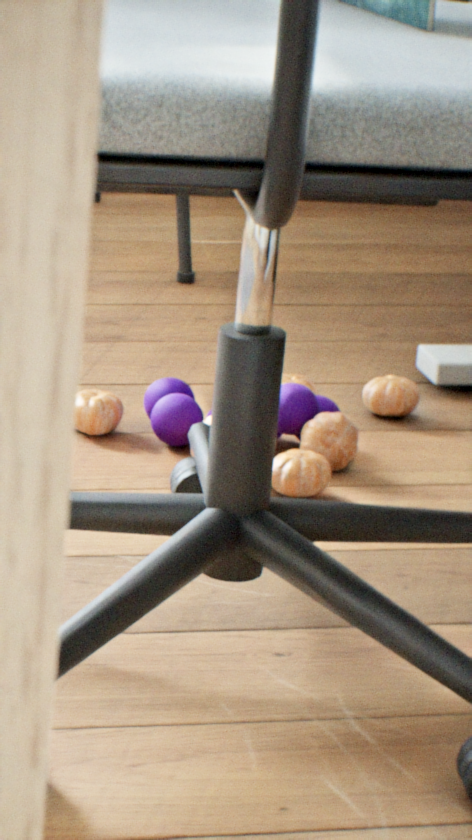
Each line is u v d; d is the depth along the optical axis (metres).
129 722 1.467
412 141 1.190
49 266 0.250
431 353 2.221
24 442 0.265
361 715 1.491
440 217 3.015
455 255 2.801
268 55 1.271
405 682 1.545
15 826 0.303
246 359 1.466
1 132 0.240
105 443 2.019
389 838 1.327
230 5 1.488
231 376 1.476
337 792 1.382
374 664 1.573
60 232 0.248
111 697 1.503
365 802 1.370
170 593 1.459
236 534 1.514
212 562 1.499
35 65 0.235
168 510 1.544
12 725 0.292
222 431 1.497
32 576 0.277
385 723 1.480
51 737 1.441
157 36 1.324
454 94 1.191
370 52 1.305
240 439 1.491
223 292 2.563
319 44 1.326
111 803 1.357
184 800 1.364
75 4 0.231
